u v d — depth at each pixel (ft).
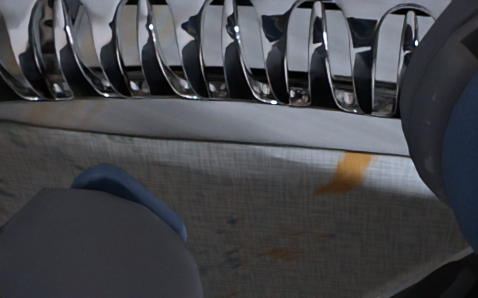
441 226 0.719
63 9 0.440
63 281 0.247
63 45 0.448
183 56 0.441
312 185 0.716
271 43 0.425
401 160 0.676
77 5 0.533
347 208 0.727
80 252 0.251
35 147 0.754
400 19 0.590
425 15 0.496
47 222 0.259
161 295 0.255
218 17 0.621
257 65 0.645
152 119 0.708
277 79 0.438
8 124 0.741
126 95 0.475
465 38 0.259
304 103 0.460
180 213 0.777
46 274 0.249
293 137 0.689
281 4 0.417
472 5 0.266
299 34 0.617
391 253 0.758
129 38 0.652
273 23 0.421
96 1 0.436
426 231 0.728
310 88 0.439
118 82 0.462
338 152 0.685
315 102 0.450
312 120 0.672
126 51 0.661
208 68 0.492
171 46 0.649
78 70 0.458
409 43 0.403
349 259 0.776
